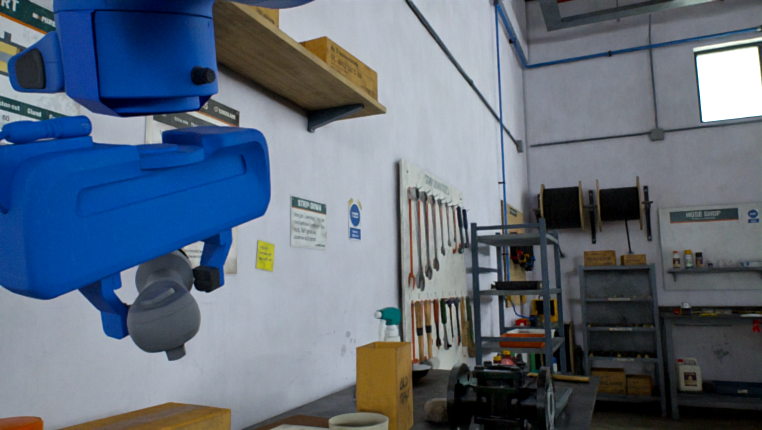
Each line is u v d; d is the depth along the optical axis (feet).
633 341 18.211
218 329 4.242
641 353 17.859
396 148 8.033
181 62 1.031
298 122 5.541
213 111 4.342
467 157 11.974
